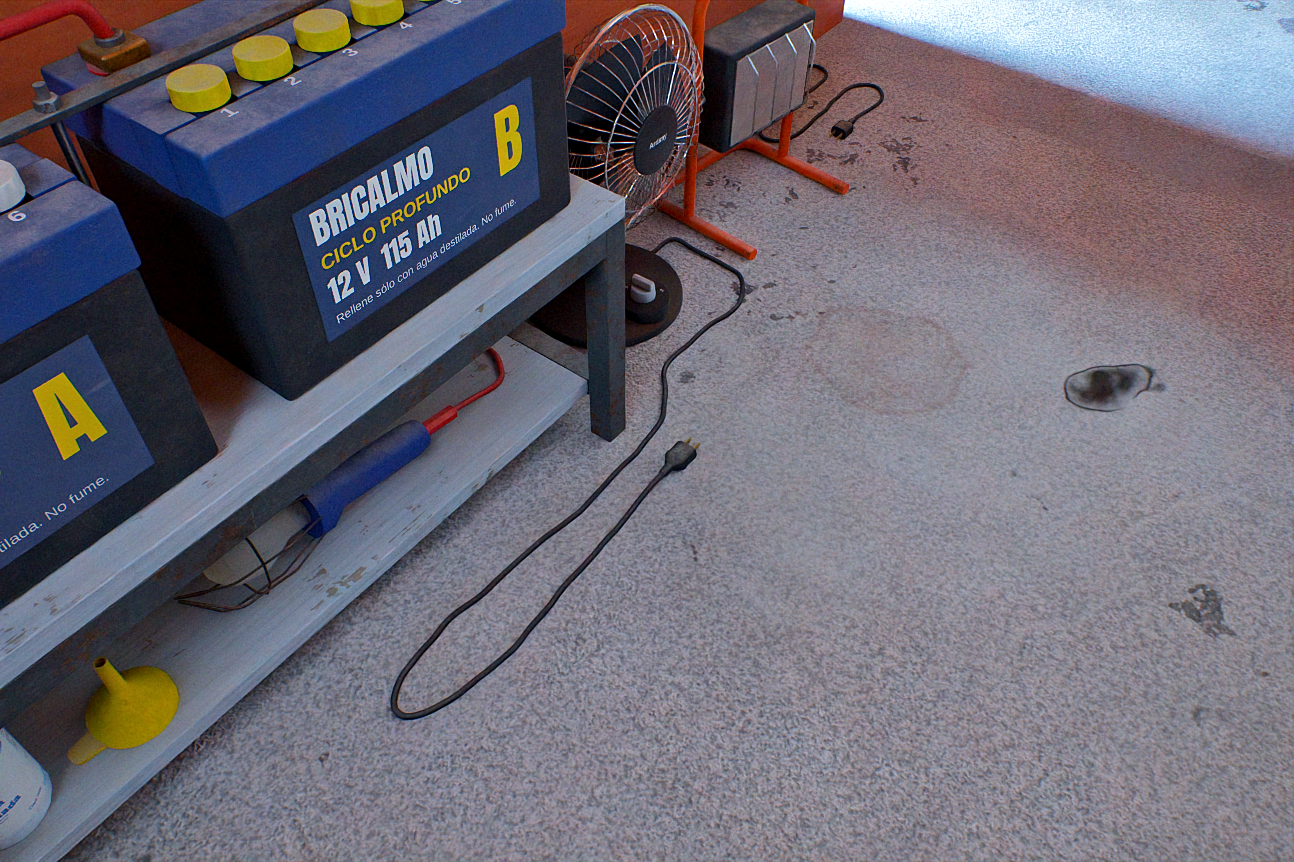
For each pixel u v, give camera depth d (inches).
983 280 54.41
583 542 42.18
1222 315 52.75
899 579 41.17
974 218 58.26
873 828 34.26
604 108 43.09
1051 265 55.39
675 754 35.93
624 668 38.22
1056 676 38.28
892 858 33.59
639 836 33.95
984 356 50.33
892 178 60.92
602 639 39.06
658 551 41.93
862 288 53.79
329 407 29.84
